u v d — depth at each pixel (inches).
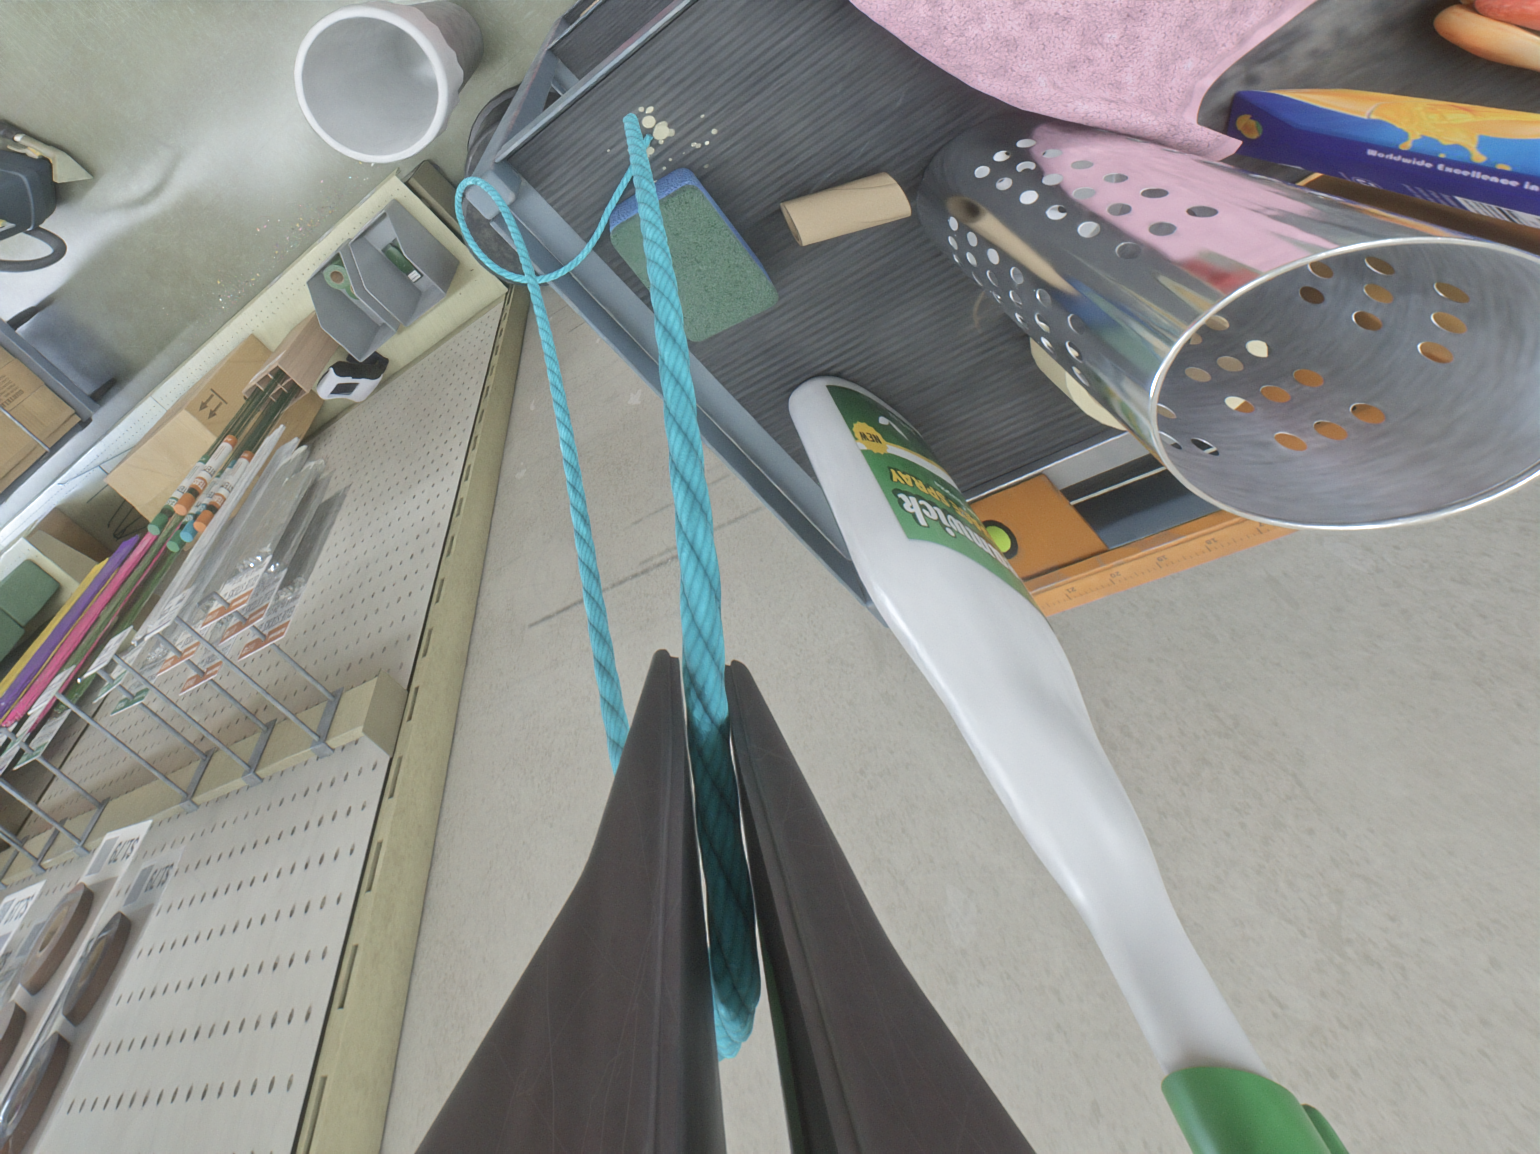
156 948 21.32
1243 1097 5.21
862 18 10.76
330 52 36.16
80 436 72.79
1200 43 9.59
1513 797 8.30
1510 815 8.22
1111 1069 8.84
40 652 37.30
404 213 46.58
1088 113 9.18
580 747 18.08
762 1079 11.02
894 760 12.99
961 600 8.59
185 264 61.22
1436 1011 7.66
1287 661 10.42
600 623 3.78
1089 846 6.70
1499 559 9.72
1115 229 7.38
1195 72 9.73
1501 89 9.40
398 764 20.17
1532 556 9.54
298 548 25.88
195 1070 16.79
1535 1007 7.31
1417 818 8.65
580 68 27.27
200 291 61.98
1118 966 6.15
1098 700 11.59
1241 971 8.71
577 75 27.40
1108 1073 8.84
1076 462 12.40
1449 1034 7.52
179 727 32.25
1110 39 9.59
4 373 58.05
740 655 16.83
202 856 23.25
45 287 65.96
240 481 34.54
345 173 54.36
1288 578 11.08
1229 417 7.94
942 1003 10.28
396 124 39.40
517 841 17.31
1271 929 8.79
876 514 9.88
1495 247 5.44
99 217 61.38
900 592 8.97
